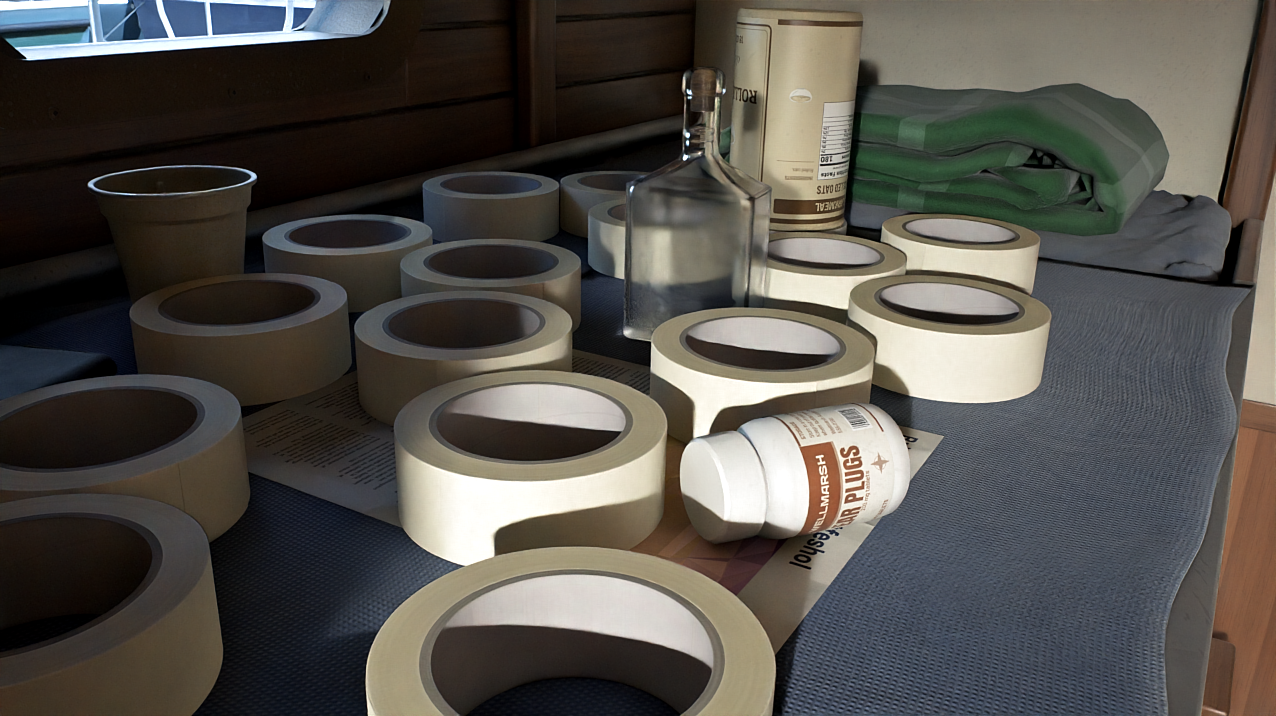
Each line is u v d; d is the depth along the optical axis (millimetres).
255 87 860
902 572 406
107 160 769
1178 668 353
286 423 516
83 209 759
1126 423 542
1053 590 396
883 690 339
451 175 899
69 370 526
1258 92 1131
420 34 1023
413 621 301
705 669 303
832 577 400
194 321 593
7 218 713
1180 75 1205
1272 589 1311
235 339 522
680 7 1447
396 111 1034
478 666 321
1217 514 455
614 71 1335
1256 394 1259
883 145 1023
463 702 318
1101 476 487
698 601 315
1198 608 387
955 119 973
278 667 342
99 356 546
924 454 503
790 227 851
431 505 400
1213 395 580
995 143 963
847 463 407
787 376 487
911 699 336
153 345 529
